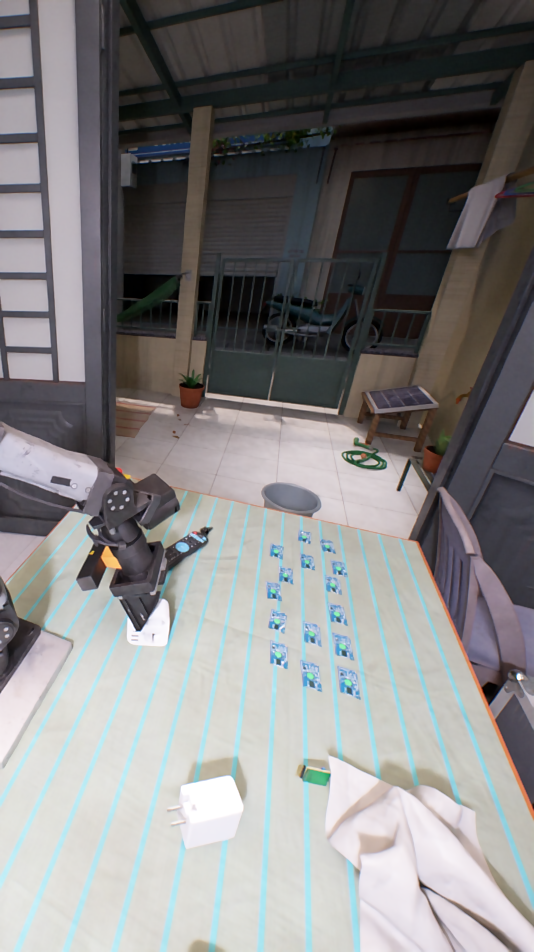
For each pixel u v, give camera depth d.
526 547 1.185
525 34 2.458
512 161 2.627
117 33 1.310
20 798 0.475
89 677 0.613
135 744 0.528
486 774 0.498
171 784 0.488
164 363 4.268
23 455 0.454
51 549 0.883
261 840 0.441
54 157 1.370
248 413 3.827
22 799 0.474
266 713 0.565
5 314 1.620
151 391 4.459
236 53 2.740
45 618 0.713
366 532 0.941
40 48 1.248
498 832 0.448
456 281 2.981
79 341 1.640
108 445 1.902
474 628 1.088
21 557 1.970
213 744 0.528
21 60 1.268
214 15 2.348
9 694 0.572
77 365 1.687
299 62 2.782
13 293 1.596
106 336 1.663
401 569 0.829
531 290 1.098
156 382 4.395
